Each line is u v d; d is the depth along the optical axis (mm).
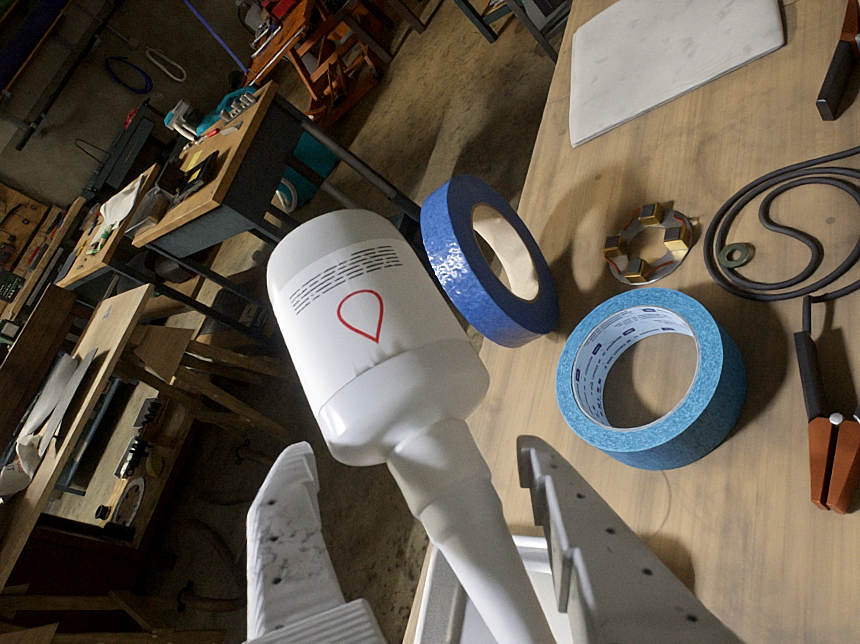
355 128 3452
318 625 75
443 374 133
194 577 2385
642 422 357
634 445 314
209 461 2771
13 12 3993
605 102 509
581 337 372
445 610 368
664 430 306
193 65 5054
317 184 1759
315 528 106
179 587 2431
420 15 3577
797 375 308
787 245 345
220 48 5241
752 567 282
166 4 4936
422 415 131
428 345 137
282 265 158
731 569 288
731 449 314
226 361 2159
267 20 3713
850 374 291
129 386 4194
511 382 446
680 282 384
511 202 2073
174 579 2490
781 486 290
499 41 2702
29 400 2245
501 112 2400
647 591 91
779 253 346
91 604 2167
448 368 134
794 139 374
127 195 2415
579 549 100
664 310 341
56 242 3799
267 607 91
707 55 454
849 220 326
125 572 2451
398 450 130
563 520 107
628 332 377
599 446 328
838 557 261
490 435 436
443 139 2638
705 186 405
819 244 332
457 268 366
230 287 2279
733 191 387
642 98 484
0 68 3874
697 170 416
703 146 422
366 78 3654
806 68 392
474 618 362
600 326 368
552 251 481
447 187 390
